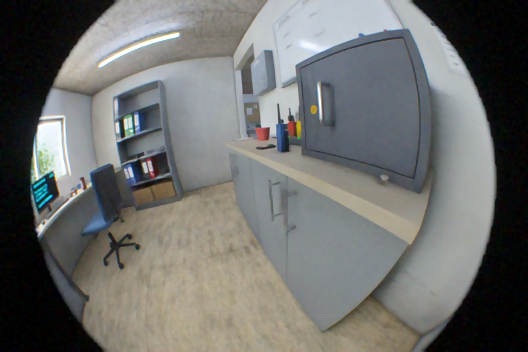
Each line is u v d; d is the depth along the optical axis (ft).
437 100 0.479
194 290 2.283
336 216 0.887
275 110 3.767
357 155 0.862
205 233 4.191
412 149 0.471
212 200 6.341
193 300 2.039
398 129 0.524
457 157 0.420
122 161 4.718
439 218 0.704
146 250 3.221
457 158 0.422
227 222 4.718
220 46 4.709
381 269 0.539
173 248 3.477
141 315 1.256
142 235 3.875
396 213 0.398
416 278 0.860
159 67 4.561
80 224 2.292
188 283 2.436
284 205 1.310
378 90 0.549
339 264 0.899
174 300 1.933
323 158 1.190
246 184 3.125
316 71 0.931
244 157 2.778
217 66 5.920
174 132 6.270
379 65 0.454
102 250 2.565
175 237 3.956
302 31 1.725
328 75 0.845
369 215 0.516
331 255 0.983
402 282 1.091
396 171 0.602
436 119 0.590
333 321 0.962
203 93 6.216
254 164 2.293
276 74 3.166
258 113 17.240
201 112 6.538
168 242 3.702
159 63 4.328
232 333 1.454
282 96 3.260
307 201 1.183
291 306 1.952
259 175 2.187
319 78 0.938
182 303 1.912
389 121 0.564
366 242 0.659
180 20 2.009
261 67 3.252
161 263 2.867
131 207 5.961
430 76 0.411
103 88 3.080
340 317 0.860
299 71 1.100
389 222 0.417
